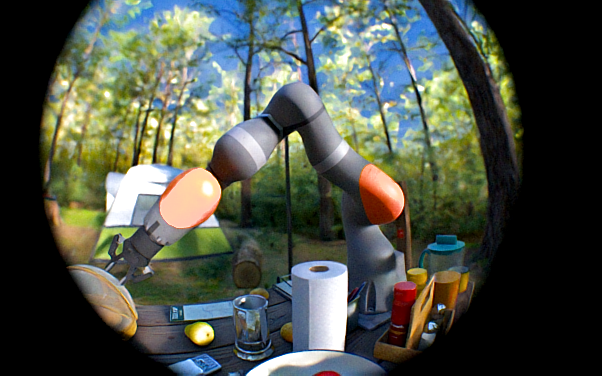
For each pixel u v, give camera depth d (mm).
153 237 361
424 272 353
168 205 379
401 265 573
